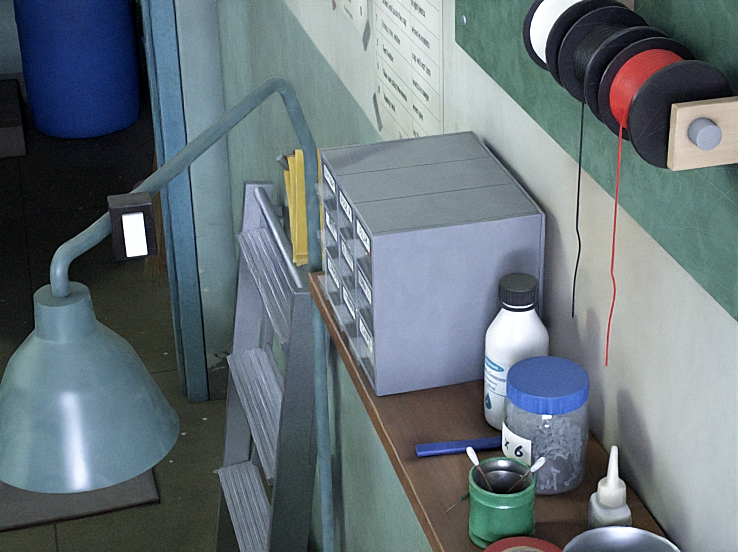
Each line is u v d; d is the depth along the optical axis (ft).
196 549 9.628
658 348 3.276
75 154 15.908
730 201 2.747
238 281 8.470
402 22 5.088
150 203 3.663
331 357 7.399
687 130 2.460
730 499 3.016
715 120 2.465
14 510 10.026
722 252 2.809
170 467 10.488
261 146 8.761
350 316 4.277
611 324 3.538
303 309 7.061
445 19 4.573
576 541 3.072
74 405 3.556
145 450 3.655
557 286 3.884
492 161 4.128
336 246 4.378
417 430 3.780
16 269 13.417
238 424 8.916
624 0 3.039
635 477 3.521
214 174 10.434
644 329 3.340
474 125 4.423
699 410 3.106
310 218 4.578
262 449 7.760
